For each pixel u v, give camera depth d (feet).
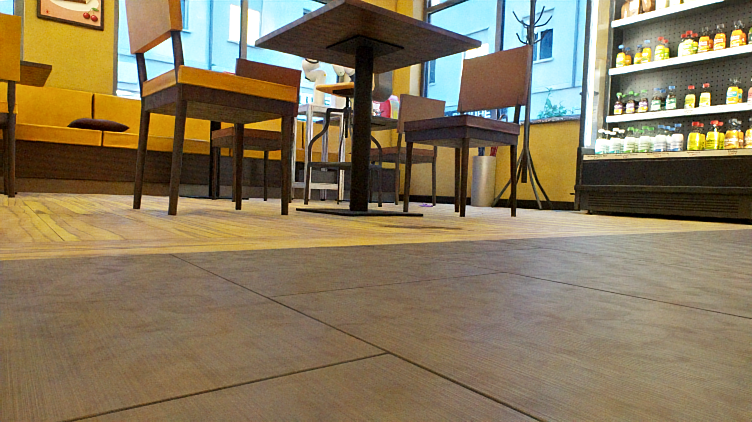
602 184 10.692
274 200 12.513
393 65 7.923
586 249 3.203
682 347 1.103
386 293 1.561
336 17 5.825
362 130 6.888
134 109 13.549
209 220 4.488
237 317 1.205
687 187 9.310
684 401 0.801
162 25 4.982
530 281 1.896
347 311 1.308
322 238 3.241
